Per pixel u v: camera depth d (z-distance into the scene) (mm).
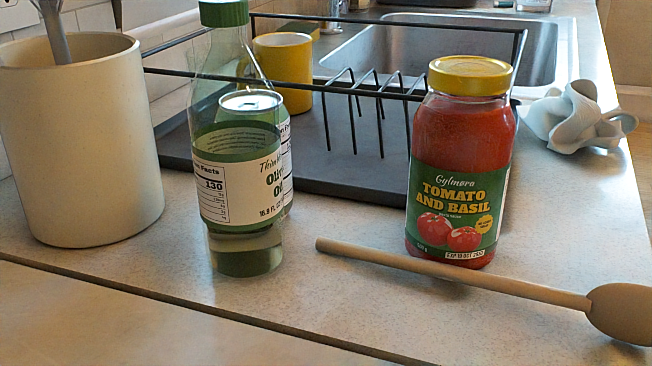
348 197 558
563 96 636
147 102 497
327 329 398
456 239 432
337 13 1182
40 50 511
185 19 872
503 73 388
